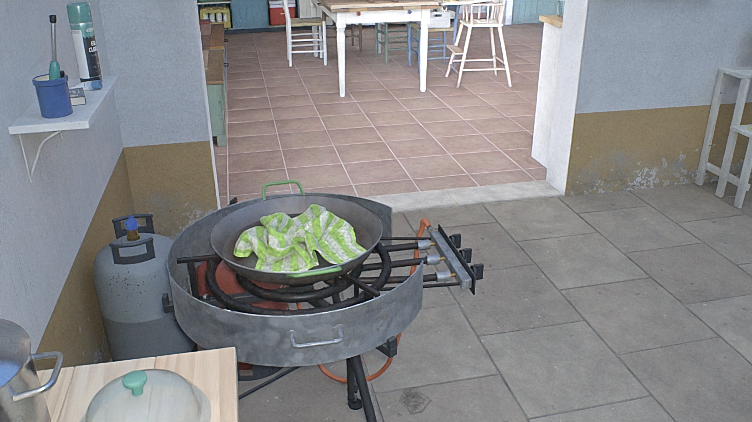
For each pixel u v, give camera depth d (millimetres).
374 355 2279
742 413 1972
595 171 3530
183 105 2904
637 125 3464
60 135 1927
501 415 1993
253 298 1446
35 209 1637
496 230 3172
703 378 2131
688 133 3559
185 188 3070
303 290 1461
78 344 1900
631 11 3177
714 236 3085
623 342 2326
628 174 3586
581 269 2814
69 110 1564
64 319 1789
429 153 4204
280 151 4268
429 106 5238
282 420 1984
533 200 3502
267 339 1187
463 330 2411
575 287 2682
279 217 1396
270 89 5810
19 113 1579
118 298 1970
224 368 907
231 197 3576
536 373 2177
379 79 6121
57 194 1842
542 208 3406
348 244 1406
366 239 1445
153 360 924
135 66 2787
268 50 7534
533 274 2781
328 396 2084
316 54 7140
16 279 1455
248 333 1189
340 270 1213
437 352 2291
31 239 1585
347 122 4852
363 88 5805
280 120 4919
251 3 8499
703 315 2472
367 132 4622
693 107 3494
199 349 2315
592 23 3160
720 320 2438
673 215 3309
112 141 2694
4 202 1428
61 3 2058
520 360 2243
